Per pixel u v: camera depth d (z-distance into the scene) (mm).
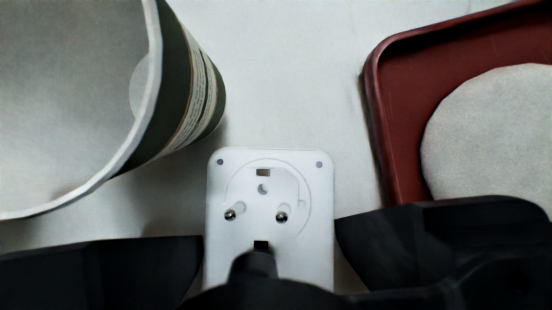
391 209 91
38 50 123
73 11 124
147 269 101
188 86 96
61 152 118
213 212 145
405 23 165
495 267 62
